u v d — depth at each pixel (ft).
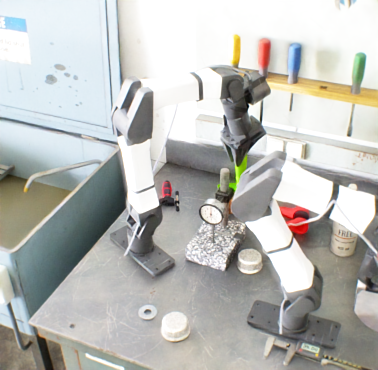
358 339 4.130
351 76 4.660
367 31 4.561
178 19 5.283
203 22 5.106
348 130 4.933
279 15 4.787
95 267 4.799
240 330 4.225
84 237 5.780
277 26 4.846
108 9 5.402
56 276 5.451
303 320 4.091
